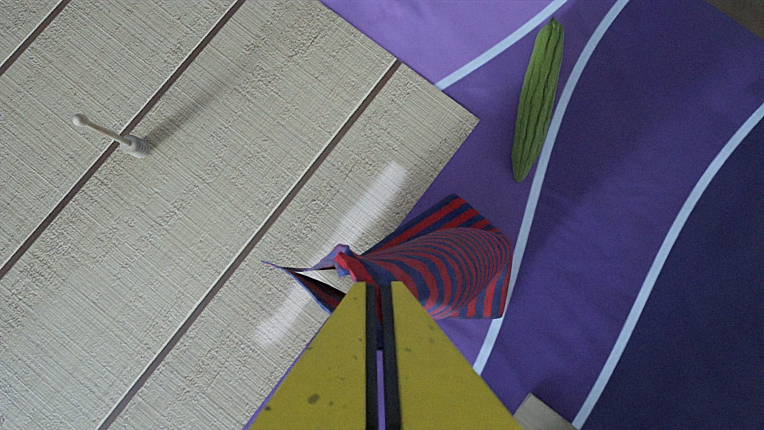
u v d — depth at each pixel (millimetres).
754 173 520
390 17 538
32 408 481
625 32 539
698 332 498
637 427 486
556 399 488
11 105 519
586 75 532
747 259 508
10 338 489
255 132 519
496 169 518
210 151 516
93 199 508
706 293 504
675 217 513
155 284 497
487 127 523
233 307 495
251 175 513
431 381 71
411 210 511
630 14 542
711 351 496
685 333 498
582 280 504
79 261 499
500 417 65
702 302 502
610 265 506
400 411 70
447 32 537
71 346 489
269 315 495
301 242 504
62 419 480
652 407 488
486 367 492
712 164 521
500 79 530
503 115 525
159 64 527
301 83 526
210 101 523
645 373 493
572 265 506
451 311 261
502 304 493
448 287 191
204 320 493
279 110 522
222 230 505
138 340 490
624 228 511
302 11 537
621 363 494
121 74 525
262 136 518
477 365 492
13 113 518
